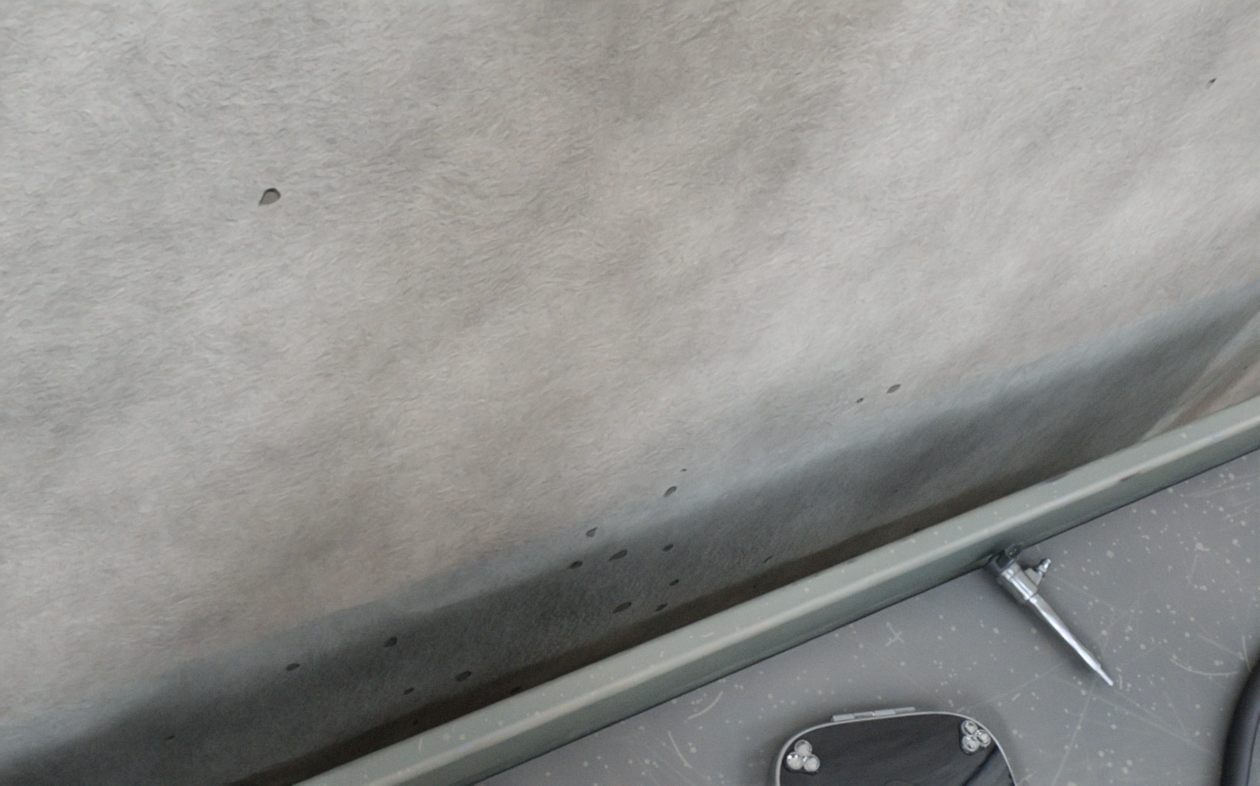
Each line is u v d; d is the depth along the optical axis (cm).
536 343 33.3
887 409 48.1
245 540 34.6
